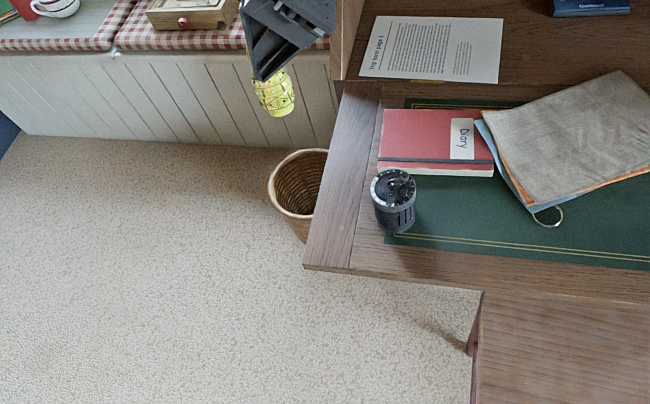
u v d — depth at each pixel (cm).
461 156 59.8
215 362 130.1
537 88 65.3
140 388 129.8
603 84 63.0
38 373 137.4
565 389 72.4
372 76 72.0
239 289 140.8
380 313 129.5
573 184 55.8
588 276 50.4
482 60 69.8
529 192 56.1
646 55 65.1
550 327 77.7
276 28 39.2
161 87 150.3
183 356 132.6
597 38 68.4
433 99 67.4
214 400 124.6
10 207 175.4
